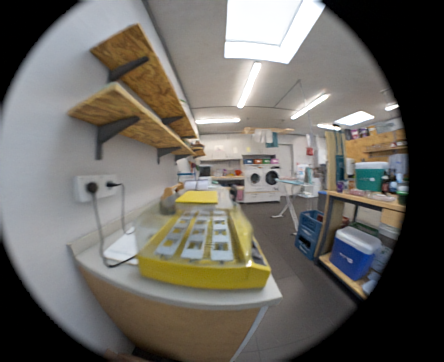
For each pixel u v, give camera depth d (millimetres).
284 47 875
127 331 208
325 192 1966
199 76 1427
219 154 3758
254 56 1014
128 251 291
